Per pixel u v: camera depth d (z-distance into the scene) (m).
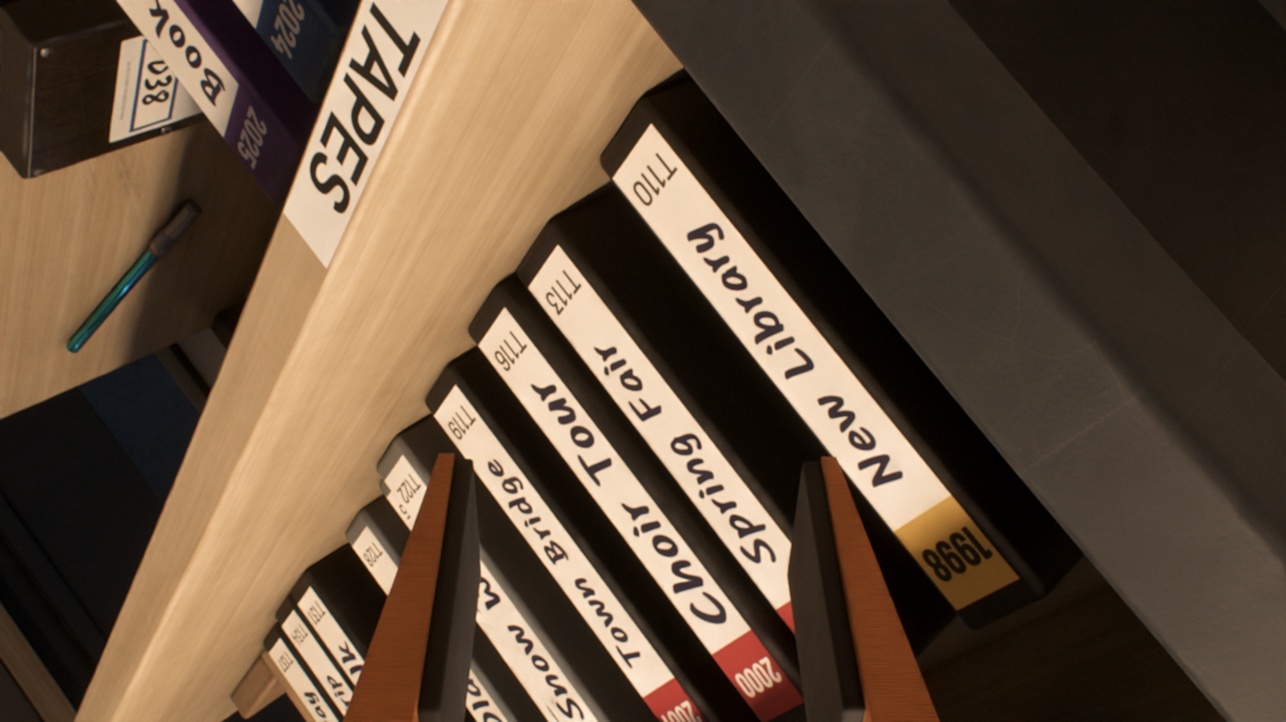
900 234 0.191
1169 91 0.299
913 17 0.194
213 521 0.441
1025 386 0.188
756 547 0.395
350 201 0.297
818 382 0.356
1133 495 0.184
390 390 0.446
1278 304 0.277
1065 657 0.511
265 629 0.692
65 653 1.982
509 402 0.469
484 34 0.261
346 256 0.313
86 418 2.161
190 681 0.674
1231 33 0.325
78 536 2.067
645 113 0.358
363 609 0.624
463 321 0.433
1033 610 0.629
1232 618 0.182
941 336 0.194
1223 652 0.185
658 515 0.410
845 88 0.187
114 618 2.033
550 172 0.362
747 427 0.393
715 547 0.408
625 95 0.350
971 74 0.193
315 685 0.690
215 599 0.545
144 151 0.745
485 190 0.339
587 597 0.466
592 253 0.399
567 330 0.414
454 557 0.129
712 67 0.202
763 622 0.402
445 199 0.325
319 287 0.324
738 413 0.394
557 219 0.400
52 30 0.577
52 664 1.968
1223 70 0.314
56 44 0.577
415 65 0.259
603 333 0.402
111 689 0.606
